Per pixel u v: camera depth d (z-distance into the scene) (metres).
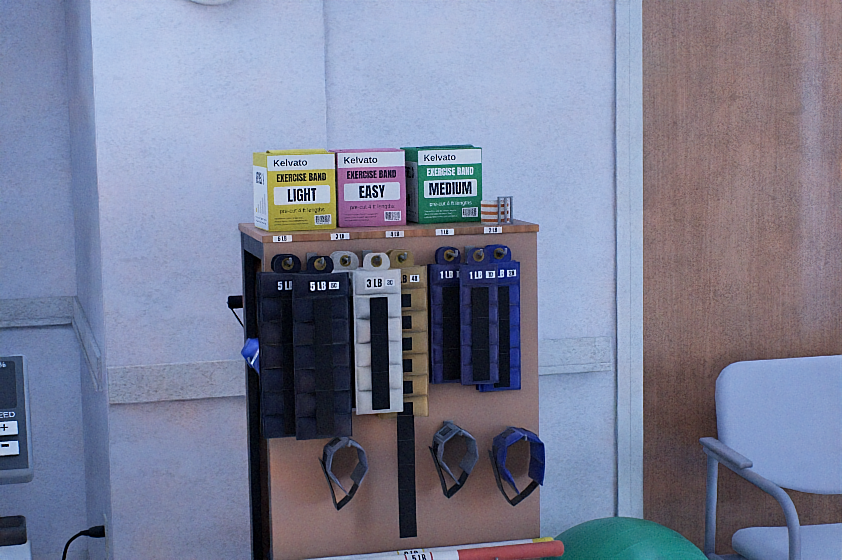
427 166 3.598
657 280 4.366
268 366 3.364
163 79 3.858
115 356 3.901
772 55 4.378
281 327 3.350
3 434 3.168
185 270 3.921
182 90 3.872
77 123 4.726
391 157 3.559
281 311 3.345
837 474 4.262
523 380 3.572
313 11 3.930
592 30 4.132
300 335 3.333
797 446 4.234
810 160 4.441
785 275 4.460
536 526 3.617
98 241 3.933
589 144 4.164
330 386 3.351
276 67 3.922
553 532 4.257
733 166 4.385
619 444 4.264
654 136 4.319
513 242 3.531
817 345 4.508
